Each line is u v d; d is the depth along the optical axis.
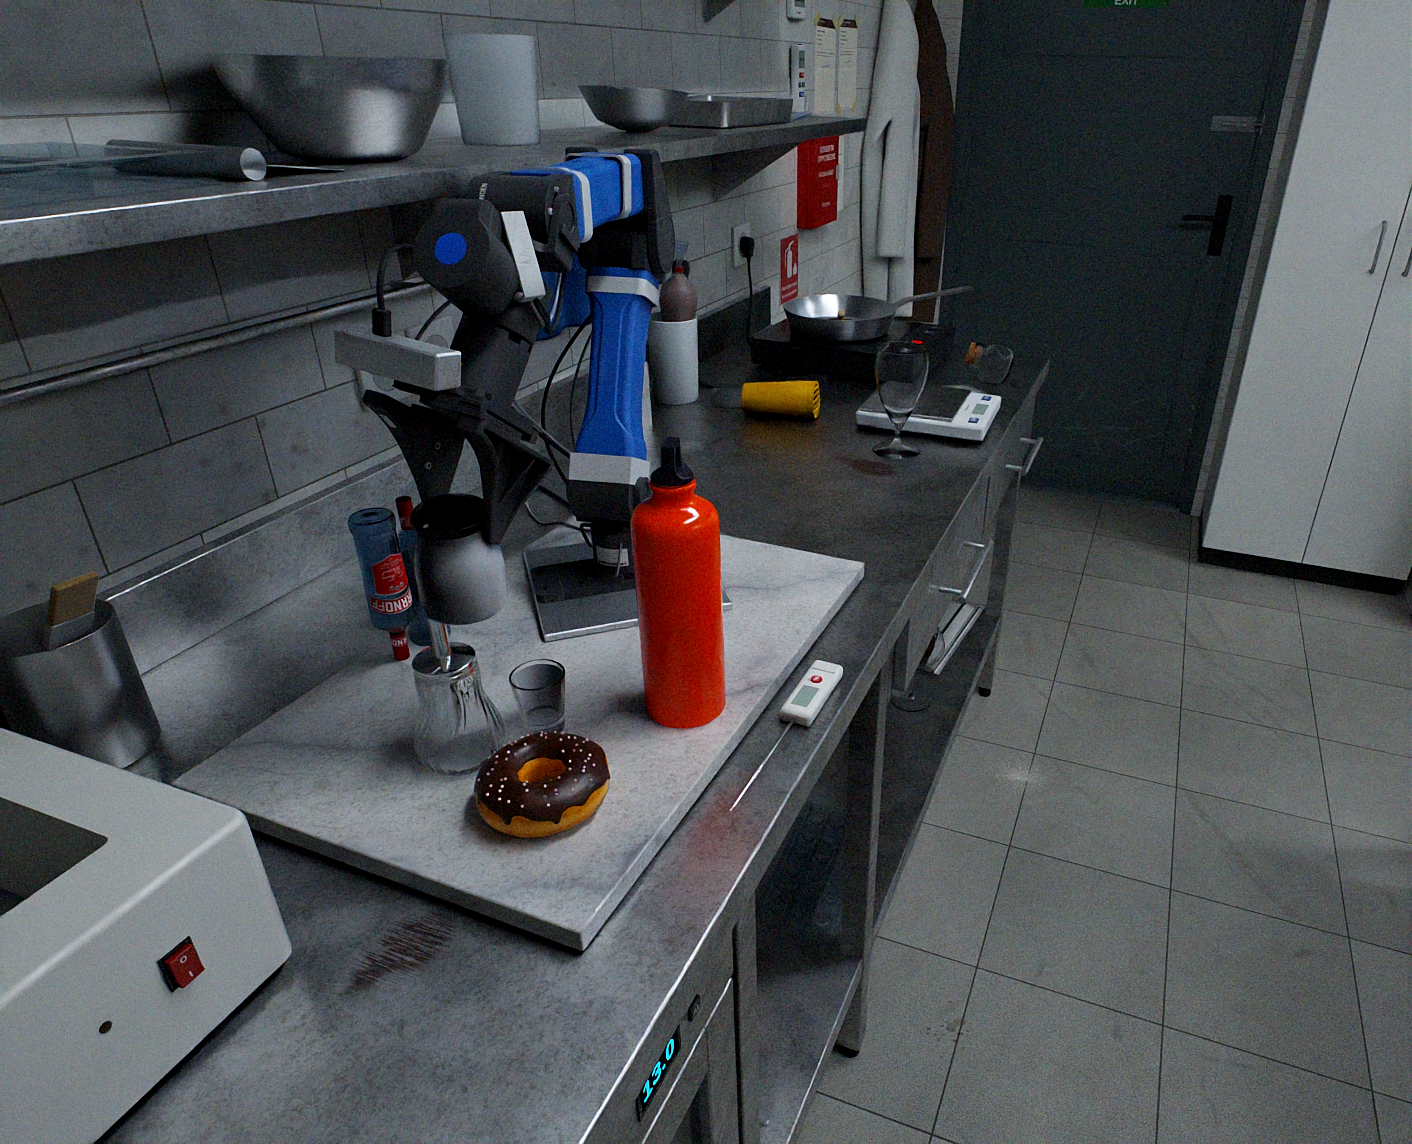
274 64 0.813
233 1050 0.592
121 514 0.922
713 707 0.853
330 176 0.805
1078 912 1.853
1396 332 2.654
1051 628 2.797
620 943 0.670
